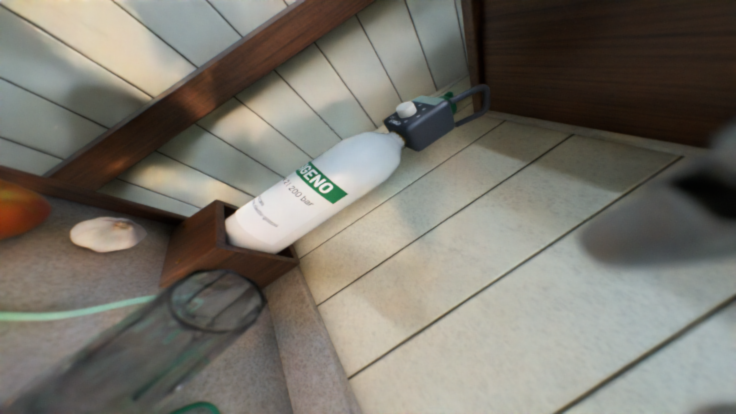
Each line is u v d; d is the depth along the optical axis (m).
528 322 0.202
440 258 0.273
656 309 0.174
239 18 0.314
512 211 0.271
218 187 0.462
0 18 0.239
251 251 0.268
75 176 0.318
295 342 0.267
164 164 0.392
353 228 0.365
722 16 0.151
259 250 0.285
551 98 0.288
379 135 0.286
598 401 0.159
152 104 0.311
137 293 0.214
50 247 0.196
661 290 0.179
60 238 0.207
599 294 0.193
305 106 0.431
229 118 0.393
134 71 0.307
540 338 0.192
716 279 0.171
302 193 0.270
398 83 0.476
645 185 0.061
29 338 0.147
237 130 0.411
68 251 0.203
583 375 0.169
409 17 0.395
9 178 0.208
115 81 0.305
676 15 0.164
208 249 0.235
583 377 0.169
